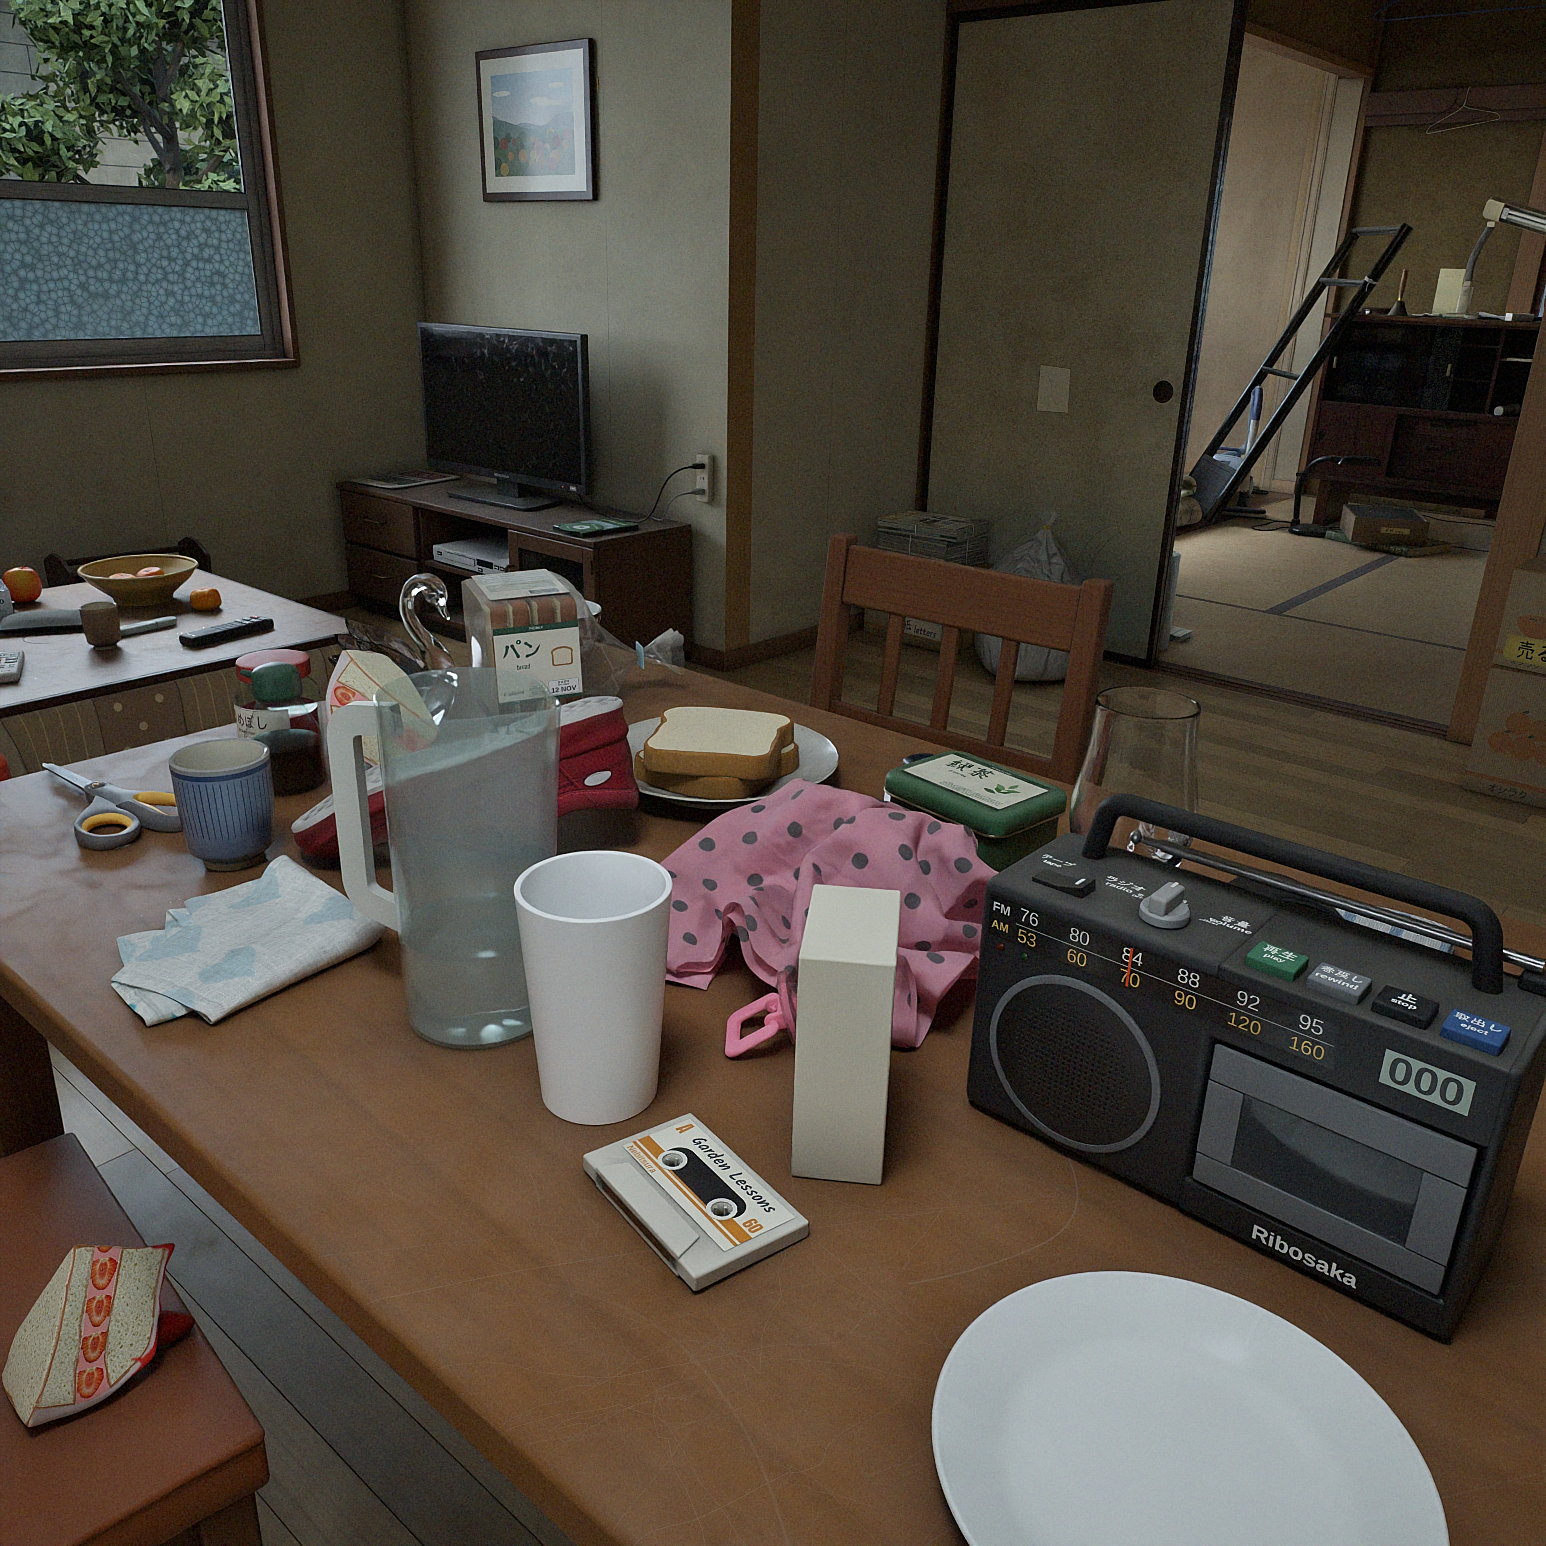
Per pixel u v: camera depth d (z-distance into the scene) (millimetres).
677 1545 452
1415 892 559
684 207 3373
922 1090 704
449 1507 1229
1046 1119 653
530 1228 597
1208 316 7039
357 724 723
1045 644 1460
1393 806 2907
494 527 4093
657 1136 646
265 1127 660
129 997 765
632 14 3320
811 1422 501
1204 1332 533
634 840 995
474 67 3760
